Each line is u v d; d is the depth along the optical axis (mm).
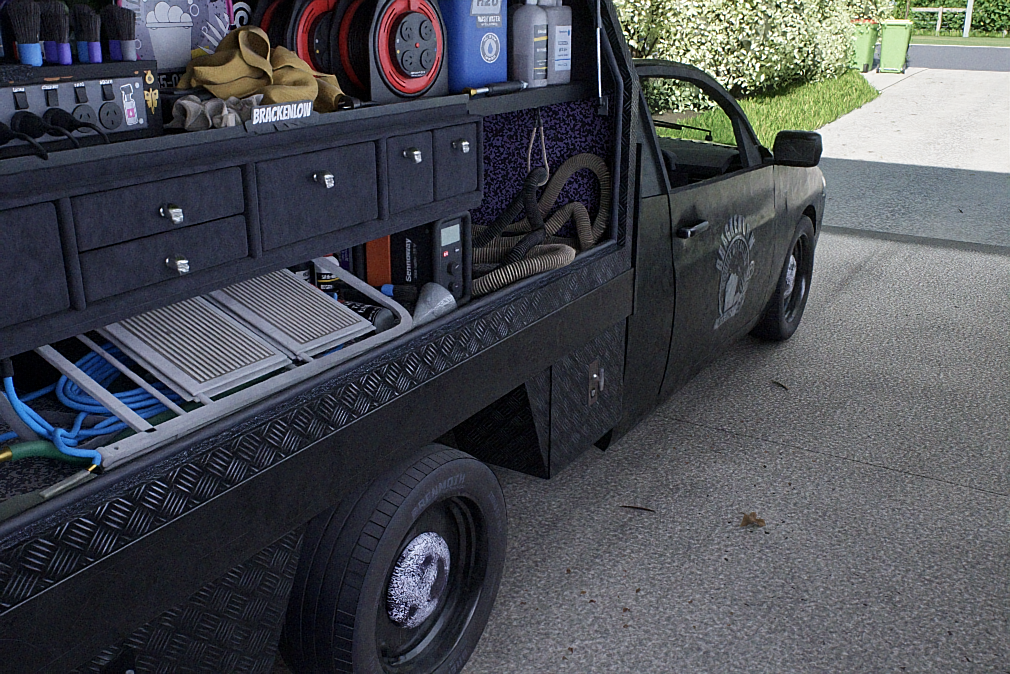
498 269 2347
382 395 1875
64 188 1280
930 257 6367
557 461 2664
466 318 2138
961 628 2565
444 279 2262
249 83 1817
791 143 3848
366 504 2014
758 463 3500
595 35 2681
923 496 3262
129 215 1378
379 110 1898
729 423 3835
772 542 2985
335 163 1741
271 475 1631
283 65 1840
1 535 1224
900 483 3351
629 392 3105
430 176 2004
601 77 2708
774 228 4117
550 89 2477
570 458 2737
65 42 1450
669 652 2476
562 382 2602
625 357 3000
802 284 4891
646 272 3047
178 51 1943
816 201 4750
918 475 3411
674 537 3014
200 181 1480
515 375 2328
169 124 1627
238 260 1587
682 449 3611
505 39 2398
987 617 2611
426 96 2076
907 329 4948
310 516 1741
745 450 3603
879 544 2971
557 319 2472
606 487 3327
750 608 2657
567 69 2635
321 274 2303
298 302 2025
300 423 1679
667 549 2948
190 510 1484
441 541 2252
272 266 1653
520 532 3043
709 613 2636
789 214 4291
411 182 1950
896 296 5509
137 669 1465
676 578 2798
